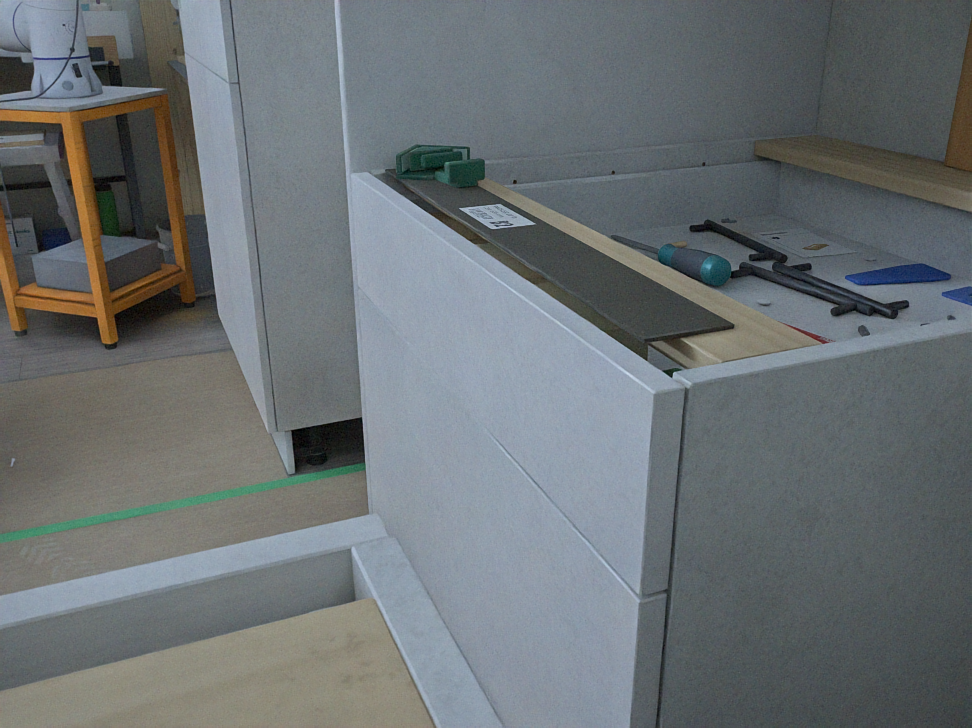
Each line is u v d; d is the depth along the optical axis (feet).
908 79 3.471
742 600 1.803
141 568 1.088
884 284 2.979
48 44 8.744
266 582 1.101
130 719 0.861
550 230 2.438
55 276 9.527
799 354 1.666
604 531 1.791
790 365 1.624
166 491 6.761
